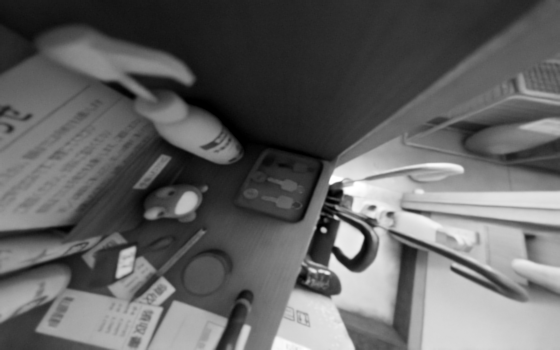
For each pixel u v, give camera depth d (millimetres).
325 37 61
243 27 66
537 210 472
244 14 61
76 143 135
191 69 103
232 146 185
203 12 64
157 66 69
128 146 169
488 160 1129
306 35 62
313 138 162
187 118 122
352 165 1147
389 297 829
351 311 808
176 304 163
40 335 155
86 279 174
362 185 1078
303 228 192
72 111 128
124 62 68
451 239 705
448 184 1077
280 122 146
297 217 191
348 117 110
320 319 440
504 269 485
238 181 218
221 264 167
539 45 84
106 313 160
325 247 736
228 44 76
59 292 166
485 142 1054
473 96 123
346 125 121
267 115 139
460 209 673
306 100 103
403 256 890
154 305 163
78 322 157
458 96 126
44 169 125
